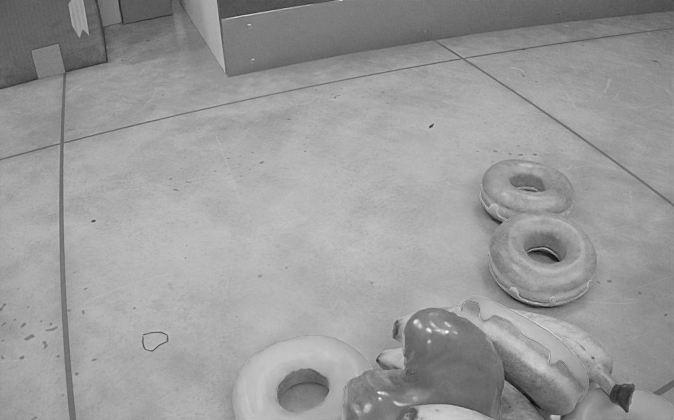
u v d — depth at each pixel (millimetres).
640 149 668
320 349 398
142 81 876
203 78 870
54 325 464
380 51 932
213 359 436
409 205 590
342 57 915
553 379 311
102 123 766
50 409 394
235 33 836
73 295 494
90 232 569
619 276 491
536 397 319
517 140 690
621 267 500
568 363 313
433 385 295
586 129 710
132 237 561
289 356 395
